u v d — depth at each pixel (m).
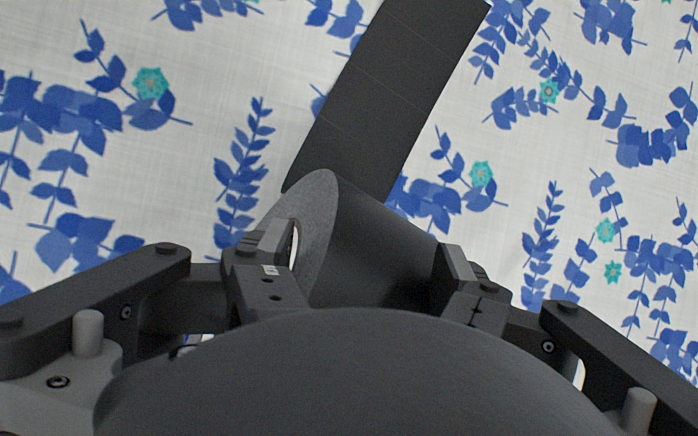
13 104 0.256
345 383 0.053
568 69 0.355
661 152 0.383
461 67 0.331
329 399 0.051
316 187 0.232
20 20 0.256
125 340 0.129
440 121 0.327
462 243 0.335
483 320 0.124
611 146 0.369
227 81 0.287
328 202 0.209
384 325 0.065
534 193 0.350
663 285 0.388
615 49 0.367
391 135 0.312
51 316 0.109
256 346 0.063
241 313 0.119
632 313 0.380
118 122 0.271
